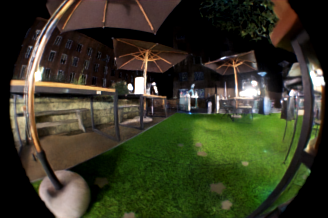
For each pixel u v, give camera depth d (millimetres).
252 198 152
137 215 198
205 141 1209
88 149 726
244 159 584
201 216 186
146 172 594
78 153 575
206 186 413
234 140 1078
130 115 3097
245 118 2509
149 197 349
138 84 1905
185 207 269
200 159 774
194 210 238
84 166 446
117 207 216
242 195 221
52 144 424
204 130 1735
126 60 2695
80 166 420
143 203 293
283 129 774
